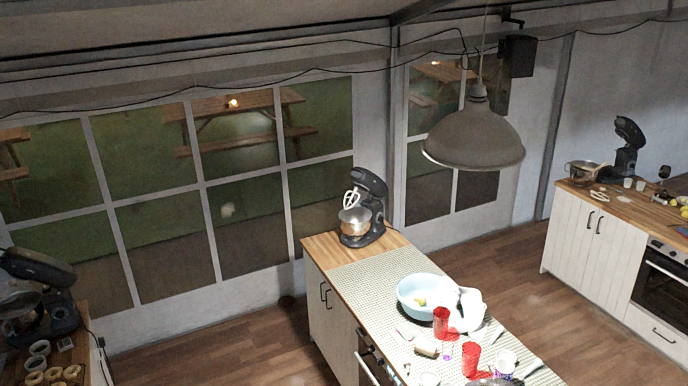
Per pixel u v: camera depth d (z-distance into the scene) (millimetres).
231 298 3987
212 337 3869
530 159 4864
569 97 4651
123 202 3285
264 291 4109
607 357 3580
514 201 5015
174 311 3813
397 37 3599
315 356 3667
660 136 5561
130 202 3305
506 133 1813
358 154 3955
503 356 2408
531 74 3895
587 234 3879
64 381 2361
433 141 1876
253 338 3847
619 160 4018
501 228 5106
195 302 3859
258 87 3364
